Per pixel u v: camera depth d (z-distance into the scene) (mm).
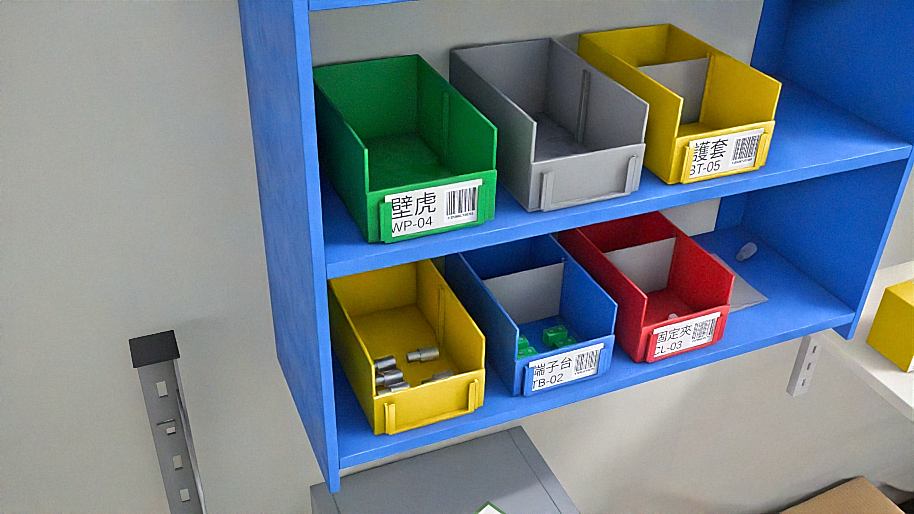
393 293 908
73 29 670
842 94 897
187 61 717
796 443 1432
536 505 1010
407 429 770
